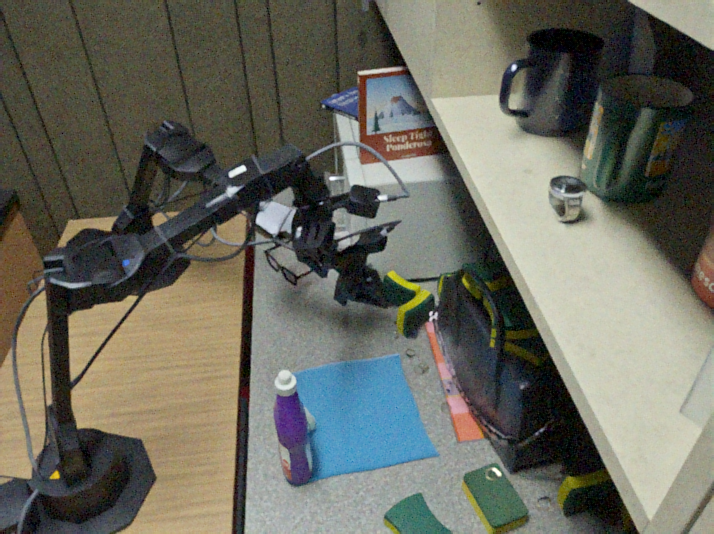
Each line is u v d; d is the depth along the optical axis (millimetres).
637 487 332
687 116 506
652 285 465
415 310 1182
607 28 723
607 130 527
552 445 945
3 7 1424
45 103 1578
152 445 1048
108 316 1310
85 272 756
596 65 619
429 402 1084
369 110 1155
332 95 1516
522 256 496
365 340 1209
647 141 513
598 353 410
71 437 859
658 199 561
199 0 1466
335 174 1734
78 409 1112
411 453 998
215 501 964
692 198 562
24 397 1136
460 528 899
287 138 1724
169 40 1516
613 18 716
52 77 1539
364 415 1061
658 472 339
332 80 1632
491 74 742
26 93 1556
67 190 1745
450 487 952
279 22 1521
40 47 1490
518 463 945
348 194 887
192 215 813
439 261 1312
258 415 1068
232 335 1258
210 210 805
